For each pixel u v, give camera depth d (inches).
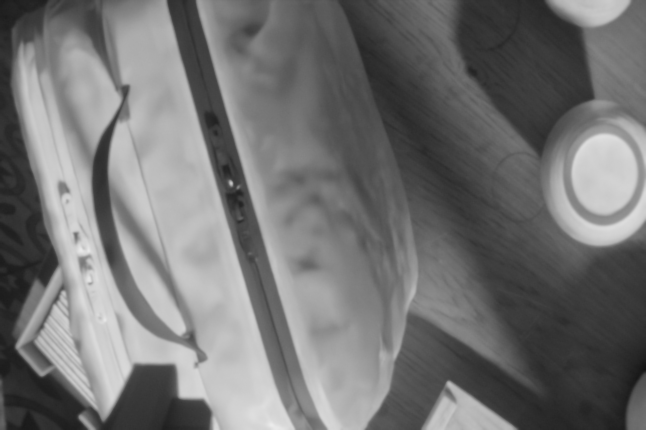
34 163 14.54
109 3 13.90
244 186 13.62
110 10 13.84
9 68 61.69
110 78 13.79
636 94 25.47
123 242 13.98
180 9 13.55
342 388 14.08
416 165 27.10
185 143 13.63
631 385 26.33
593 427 26.71
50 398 32.14
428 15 26.57
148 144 13.78
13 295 36.46
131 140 13.87
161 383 4.53
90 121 13.91
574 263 26.37
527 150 26.35
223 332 13.77
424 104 26.87
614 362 26.38
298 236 13.87
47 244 42.98
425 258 27.32
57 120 14.19
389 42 26.90
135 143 13.85
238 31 13.72
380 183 19.98
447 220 27.07
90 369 14.51
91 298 14.22
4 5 61.32
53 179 14.30
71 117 13.99
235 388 13.84
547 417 26.99
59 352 26.56
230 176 13.51
